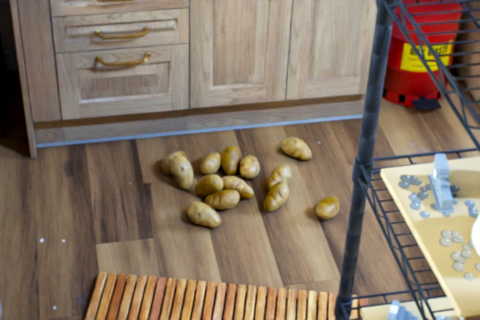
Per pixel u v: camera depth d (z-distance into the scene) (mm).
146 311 2657
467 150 1502
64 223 2972
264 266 2844
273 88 3240
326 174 3205
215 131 3382
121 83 3110
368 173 1475
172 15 2989
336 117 3453
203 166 3137
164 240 2923
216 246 2908
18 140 3306
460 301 1221
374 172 1493
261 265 2848
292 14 3072
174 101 3194
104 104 3147
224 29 3059
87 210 3024
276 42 3127
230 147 3194
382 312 1627
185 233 2951
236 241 2928
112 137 3316
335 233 2970
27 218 2985
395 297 2758
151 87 3144
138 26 2994
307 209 3058
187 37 3049
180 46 3065
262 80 3220
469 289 1239
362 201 1513
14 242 2897
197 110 3316
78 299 2715
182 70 3123
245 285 2749
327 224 3003
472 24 3553
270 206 3007
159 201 3068
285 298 2713
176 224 2983
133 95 3156
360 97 3420
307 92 3279
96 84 3094
